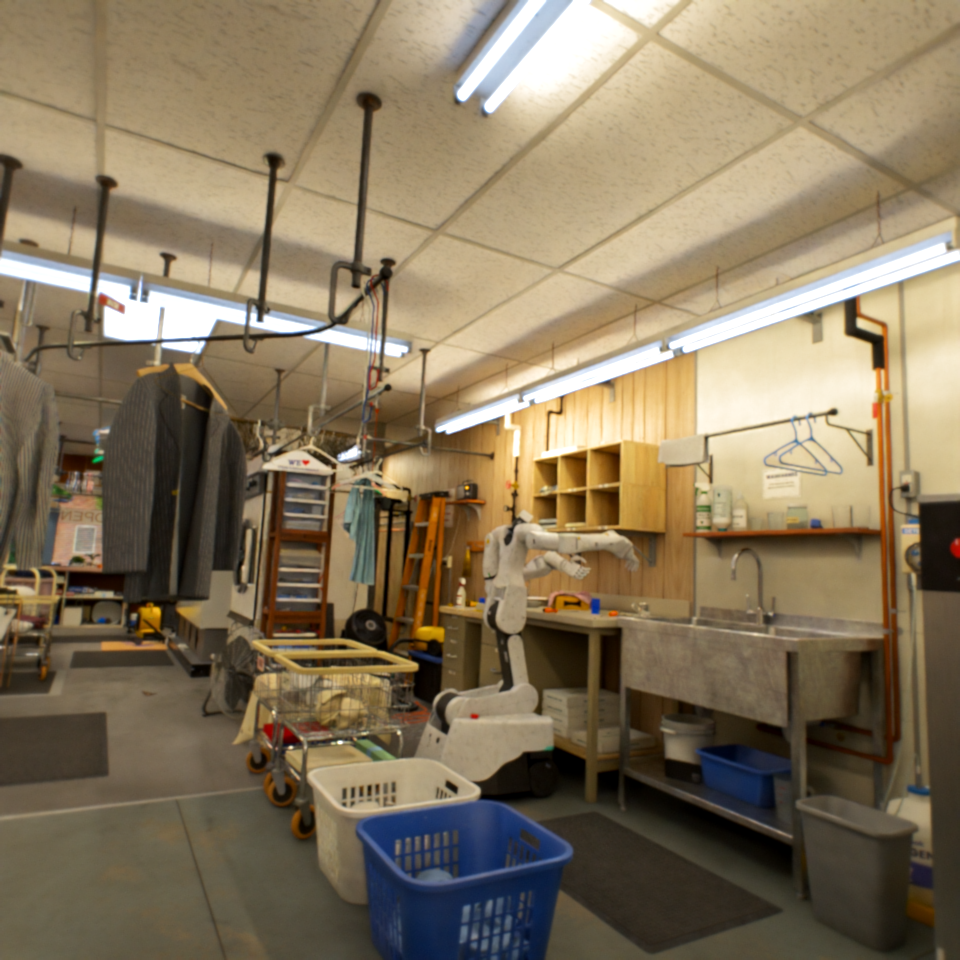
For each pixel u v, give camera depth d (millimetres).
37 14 1723
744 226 2592
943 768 1315
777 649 2488
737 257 2844
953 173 2203
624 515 3693
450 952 1707
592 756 3248
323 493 5441
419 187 2428
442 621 6183
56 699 4925
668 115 1987
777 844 2823
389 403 5697
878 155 2133
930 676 1352
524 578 3711
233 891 2213
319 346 4268
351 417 6321
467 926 1878
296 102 2009
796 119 1979
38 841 2523
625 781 3148
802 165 2197
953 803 1294
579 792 3376
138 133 2193
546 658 3952
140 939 1913
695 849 2732
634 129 2056
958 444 2564
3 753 3559
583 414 4639
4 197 2352
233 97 1998
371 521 5014
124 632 9249
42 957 1808
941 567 1352
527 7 1521
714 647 2746
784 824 2505
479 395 5305
